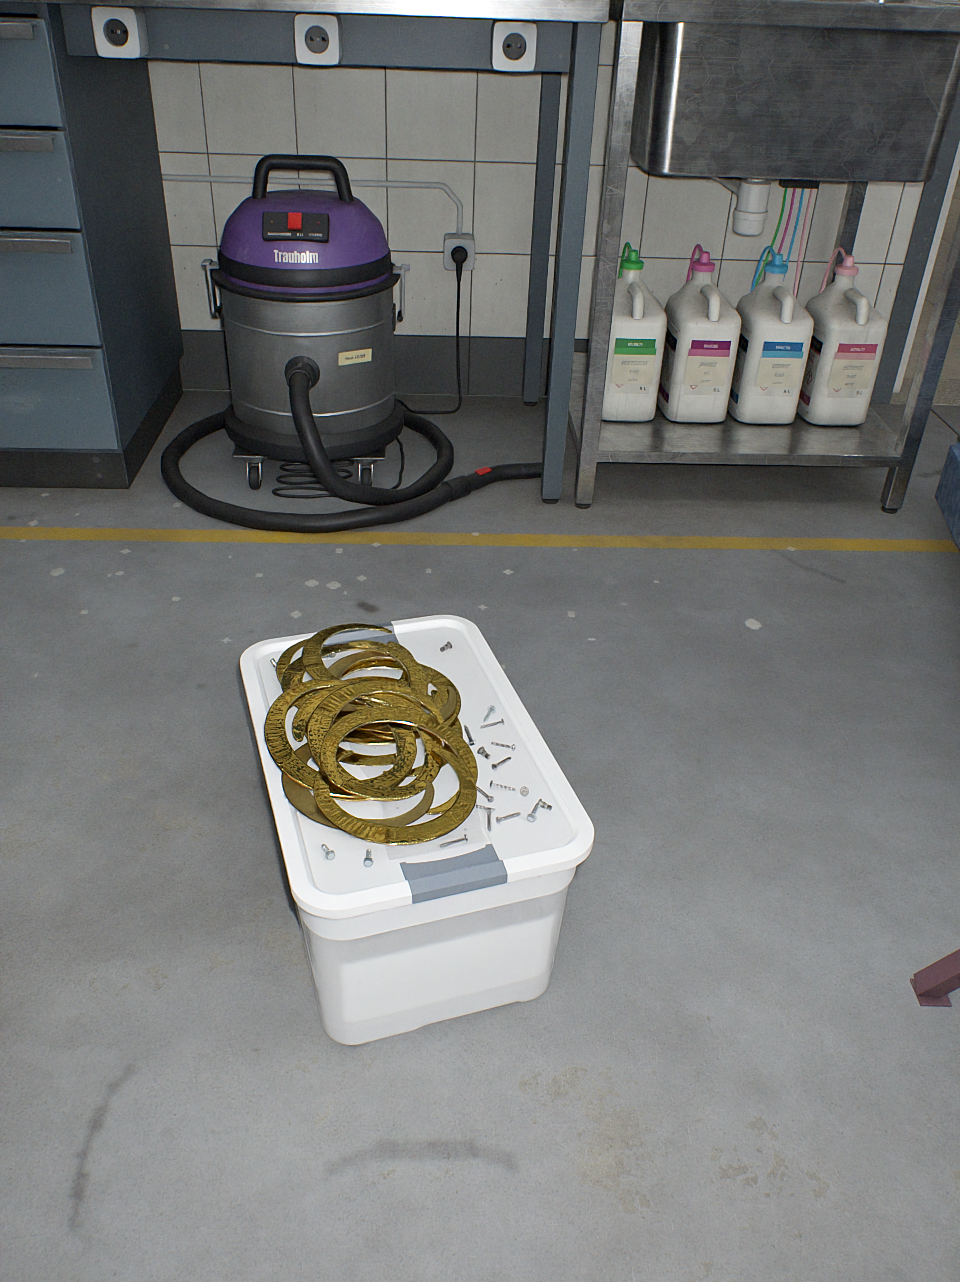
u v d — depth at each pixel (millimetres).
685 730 1528
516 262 2469
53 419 1978
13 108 1683
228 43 1711
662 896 1256
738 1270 901
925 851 1335
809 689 1624
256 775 1414
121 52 1663
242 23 1696
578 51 1683
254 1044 1069
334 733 1070
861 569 1952
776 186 2393
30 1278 877
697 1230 928
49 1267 884
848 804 1405
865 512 2156
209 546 1943
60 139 1711
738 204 2064
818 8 1626
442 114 2287
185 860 1280
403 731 1103
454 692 1181
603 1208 941
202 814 1348
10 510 2037
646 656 1686
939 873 1303
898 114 1773
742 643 1727
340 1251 903
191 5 1597
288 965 1153
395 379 2619
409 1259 899
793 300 2137
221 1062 1051
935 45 1714
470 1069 1054
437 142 2318
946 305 1914
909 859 1322
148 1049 1061
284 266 1885
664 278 2501
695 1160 982
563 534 2030
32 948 1161
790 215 2401
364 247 1932
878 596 1871
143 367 2182
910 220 2444
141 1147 975
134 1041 1068
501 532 2028
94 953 1158
